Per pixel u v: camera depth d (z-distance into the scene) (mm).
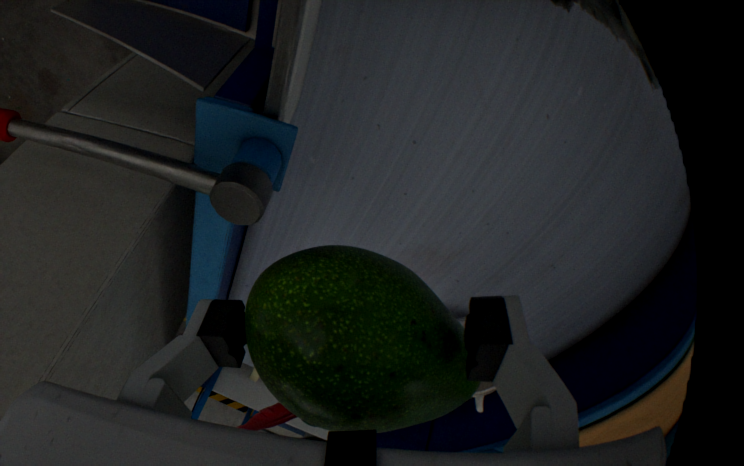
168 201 445
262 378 102
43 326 355
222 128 234
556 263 227
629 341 142
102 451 84
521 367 51
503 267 284
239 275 586
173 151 477
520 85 152
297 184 379
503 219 248
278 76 188
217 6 275
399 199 316
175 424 81
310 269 90
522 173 202
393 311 77
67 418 98
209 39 279
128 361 580
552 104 138
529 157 187
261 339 95
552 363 305
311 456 60
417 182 288
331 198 368
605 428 165
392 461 51
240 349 115
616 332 174
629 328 146
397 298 79
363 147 297
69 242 407
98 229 414
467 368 72
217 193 212
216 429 75
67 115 540
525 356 51
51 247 405
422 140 253
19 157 493
